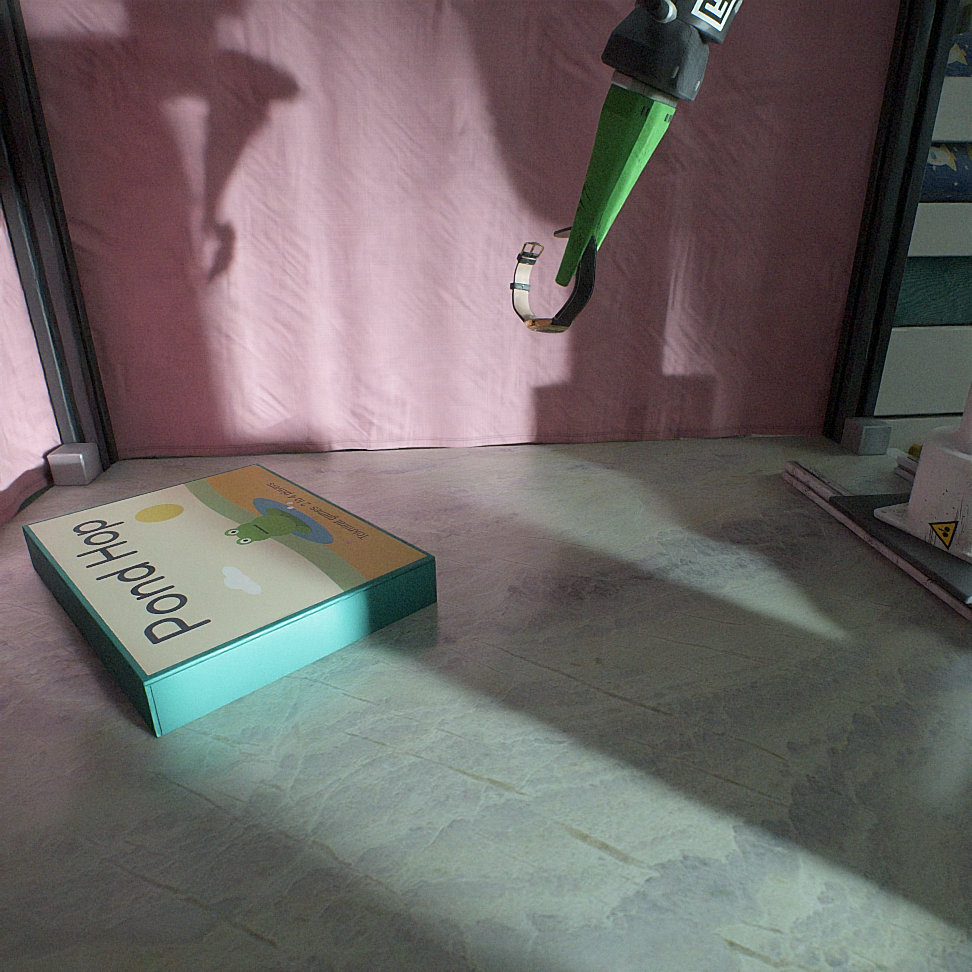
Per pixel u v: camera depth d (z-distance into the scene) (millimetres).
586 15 690
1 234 675
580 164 743
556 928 287
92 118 692
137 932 286
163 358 786
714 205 774
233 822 337
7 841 327
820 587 539
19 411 703
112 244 739
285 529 551
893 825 333
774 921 289
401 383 822
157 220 729
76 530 552
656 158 749
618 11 692
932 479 542
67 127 691
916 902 296
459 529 639
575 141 735
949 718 401
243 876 310
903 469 750
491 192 748
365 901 299
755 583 545
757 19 705
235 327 778
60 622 500
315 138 717
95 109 689
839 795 350
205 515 577
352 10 673
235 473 666
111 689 431
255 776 365
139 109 689
